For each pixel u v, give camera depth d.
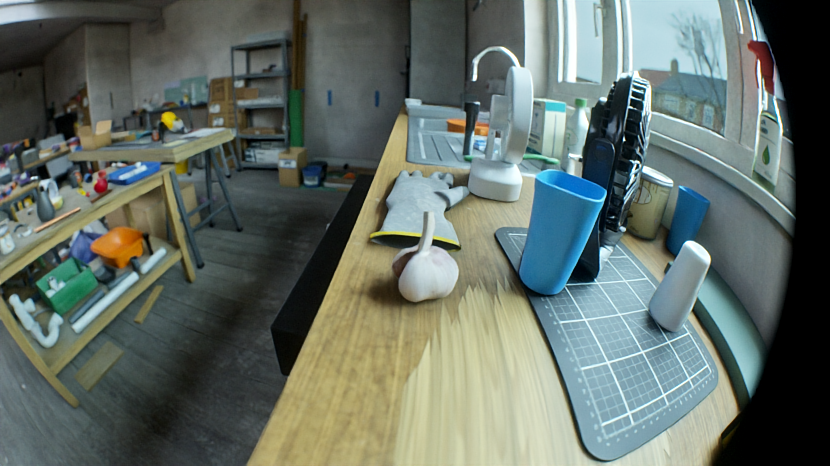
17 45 2.005
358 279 0.249
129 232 1.425
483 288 0.227
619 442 0.061
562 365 0.134
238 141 3.501
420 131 0.966
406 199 0.353
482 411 0.122
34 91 3.722
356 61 3.146
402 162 0.598
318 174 2.967
